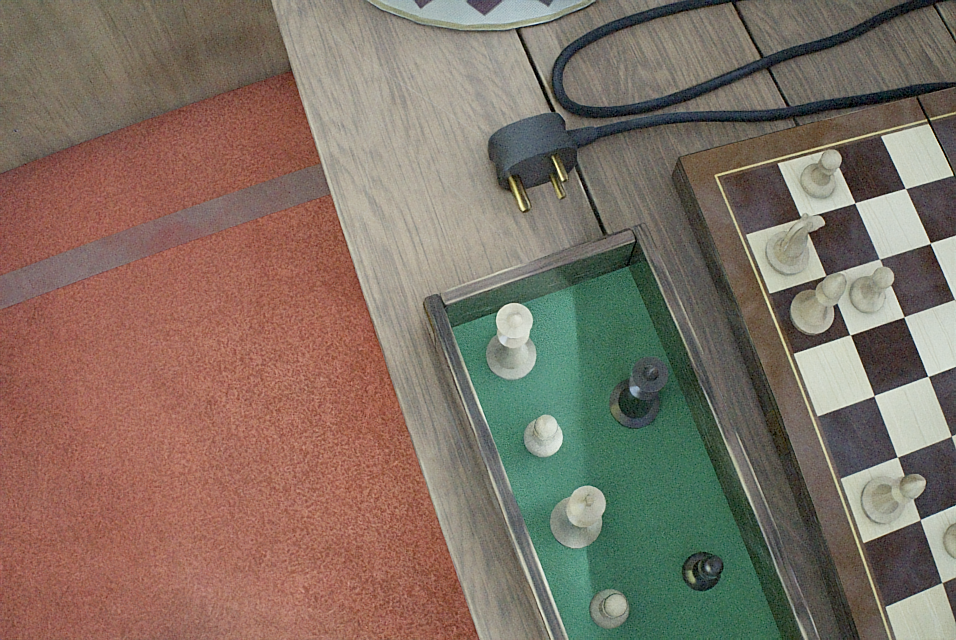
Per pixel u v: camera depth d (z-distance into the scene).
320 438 1.285
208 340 1.323
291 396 1.301
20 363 1.312
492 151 0.546
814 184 0.531
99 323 1.329
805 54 0.591
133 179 1.393
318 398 1.301
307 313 1.334
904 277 0.523
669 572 0.496
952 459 0.493
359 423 1.291
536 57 0.588
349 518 1.256
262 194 1.384
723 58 0.589
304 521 1.254
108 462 1.273
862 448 0.495
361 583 1.232
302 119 1.420
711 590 0.494
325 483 1.268
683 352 0.499
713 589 0.494
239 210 1.377
